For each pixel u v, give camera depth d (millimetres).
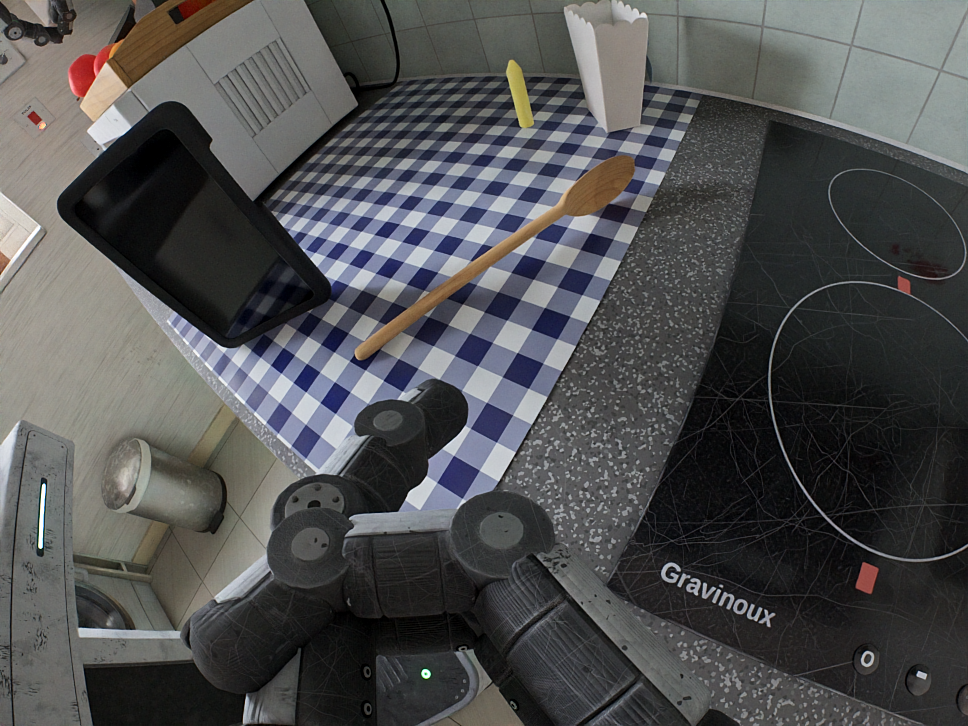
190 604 1184
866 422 197
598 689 54
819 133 337
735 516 199
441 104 545
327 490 101
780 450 208
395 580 73
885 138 306
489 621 70
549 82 503
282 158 545
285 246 309
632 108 377
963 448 163
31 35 258
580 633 62
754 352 242
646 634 63
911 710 111
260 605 63
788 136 336
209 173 233
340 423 306
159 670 442
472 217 384
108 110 334
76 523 1015
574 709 53
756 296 261
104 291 962
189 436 1406
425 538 79
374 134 550
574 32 346
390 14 526
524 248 346
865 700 124
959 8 163
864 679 130
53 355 861
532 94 494
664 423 244
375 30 568
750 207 309
